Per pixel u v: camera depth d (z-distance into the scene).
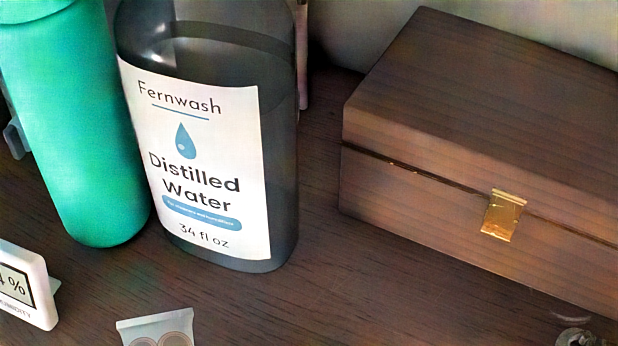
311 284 0.427
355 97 0.401
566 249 0.378
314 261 0.441
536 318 0.403
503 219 0.381
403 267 0.436
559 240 0.376
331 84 0.578
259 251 0.407
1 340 0.390
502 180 0.369
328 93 0.569
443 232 0.428
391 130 0.388
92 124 0.361
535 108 0.394
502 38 0.452
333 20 0.588
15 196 0.485
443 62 0.428
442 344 0.392
